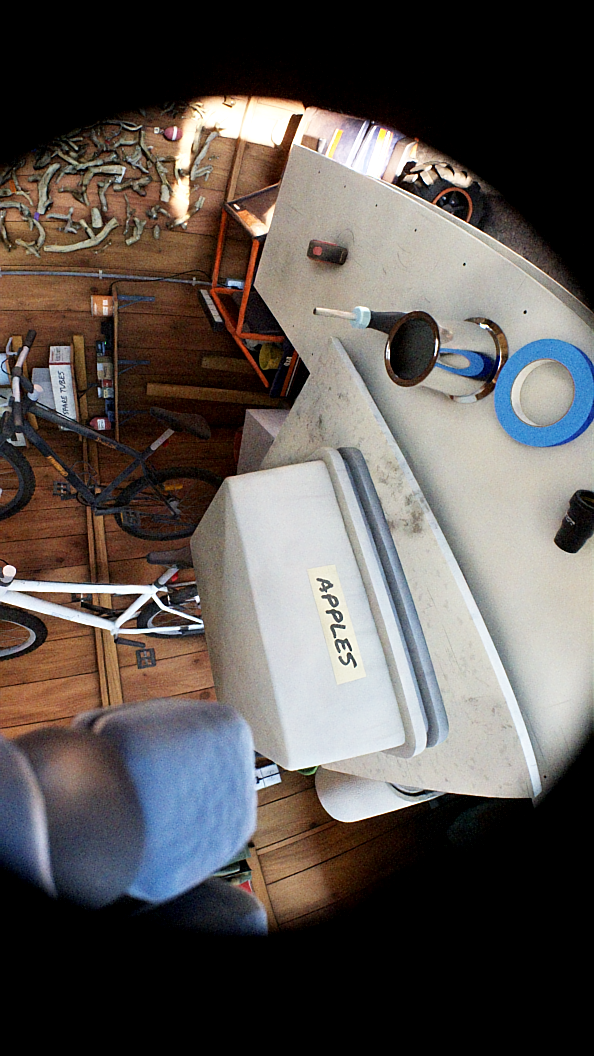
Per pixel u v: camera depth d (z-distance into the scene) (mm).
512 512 448
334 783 963
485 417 471
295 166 799
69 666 1833
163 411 1478
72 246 1757
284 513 587
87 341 2277
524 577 438
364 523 612
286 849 1547
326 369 717
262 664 522
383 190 566
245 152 1617
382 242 595
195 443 2985
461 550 529
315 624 532
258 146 1602
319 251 676
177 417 1511
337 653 522
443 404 533
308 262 816
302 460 837
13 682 1723
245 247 2042
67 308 2068
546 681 409
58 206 1617
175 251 1968
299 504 597
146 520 2451
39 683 1751
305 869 1507
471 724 463
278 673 498
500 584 471
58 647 1874
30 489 1607
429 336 479
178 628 1735
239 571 578
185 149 1549
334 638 529
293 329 916
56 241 1754
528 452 420
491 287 429
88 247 1827
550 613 406
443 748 510
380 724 496
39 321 2081
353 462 635
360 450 647
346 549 584
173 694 1868
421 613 545
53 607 1340
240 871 1386
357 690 508
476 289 451
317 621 534
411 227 530
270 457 991
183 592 1540
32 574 2068
